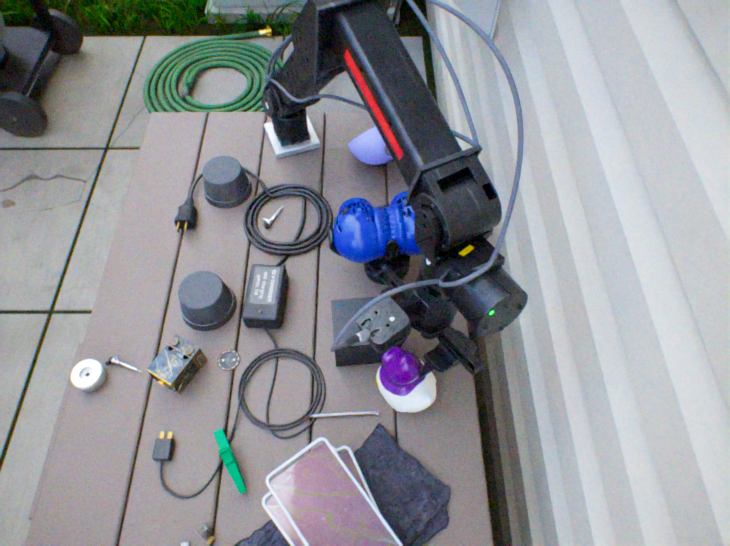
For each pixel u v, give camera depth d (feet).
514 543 2.842
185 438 2.214
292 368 2.382
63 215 5.194
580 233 2.031
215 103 6.049
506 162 2.975
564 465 2.137
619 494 1.682
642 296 1.548
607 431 1.766
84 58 6.459
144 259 2.680
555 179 2.245
